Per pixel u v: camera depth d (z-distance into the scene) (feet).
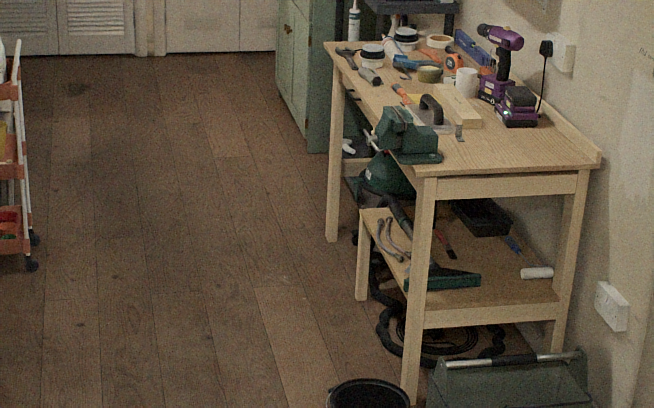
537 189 10.562
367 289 13.561
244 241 14.610
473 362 10.408
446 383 10.279
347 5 16.656
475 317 11.045
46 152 17.110
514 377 11.074
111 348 12.086
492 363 10.431
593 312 10.955
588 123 10.863
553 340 11.374
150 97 19.654
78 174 16.387
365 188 13.611
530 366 11.058
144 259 14.020
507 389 11.121
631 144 10.016
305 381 11.667
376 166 13.603
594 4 10.611
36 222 14.853
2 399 11.132
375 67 12.874
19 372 11.584
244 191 16.090
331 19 16.696
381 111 11.535
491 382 11.040
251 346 12.250
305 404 11.285
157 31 21.696
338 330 12.644
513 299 11.070
